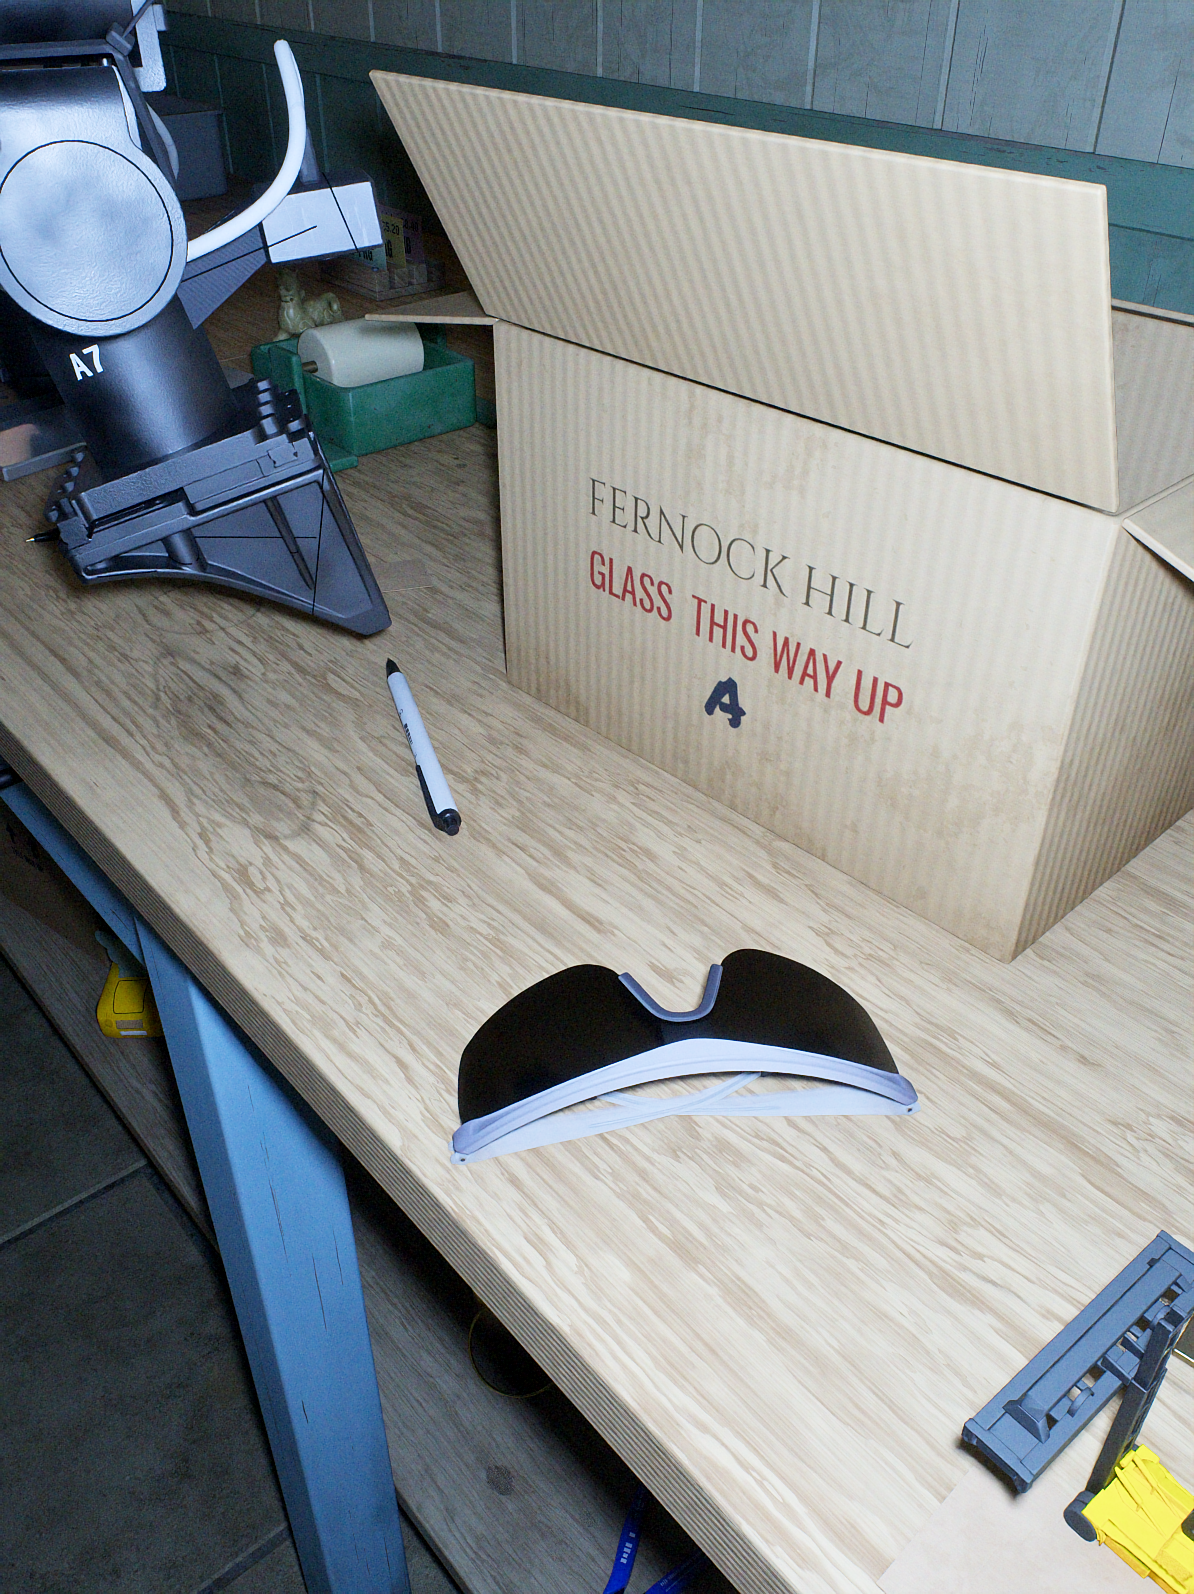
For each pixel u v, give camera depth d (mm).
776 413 437
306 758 565
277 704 601
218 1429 1202
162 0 1629
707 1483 312
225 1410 1216
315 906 484
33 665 629
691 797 542
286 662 633
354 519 772
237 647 645
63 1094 1527
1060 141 838
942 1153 392
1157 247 816
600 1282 356
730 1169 387
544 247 452
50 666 629
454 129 434
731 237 380
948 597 415
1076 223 295
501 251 474
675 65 1053
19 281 378
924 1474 313
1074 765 421
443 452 861
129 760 563
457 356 886
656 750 555
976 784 437
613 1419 339
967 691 424
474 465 843
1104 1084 415
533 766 560
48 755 566
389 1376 986
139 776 553
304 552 522
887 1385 332
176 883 495
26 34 414
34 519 770
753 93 1005
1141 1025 436
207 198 1521
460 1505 908
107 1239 1367
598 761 564
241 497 488
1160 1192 381
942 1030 434
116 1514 1139
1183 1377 334
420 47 1285
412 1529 1129
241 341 1062
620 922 477
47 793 572
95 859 549
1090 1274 358
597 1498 913
